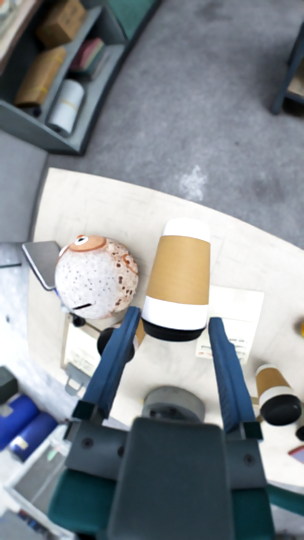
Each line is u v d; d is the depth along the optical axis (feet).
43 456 5.120
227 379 0.318
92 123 3.655
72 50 1.998
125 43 2.634
